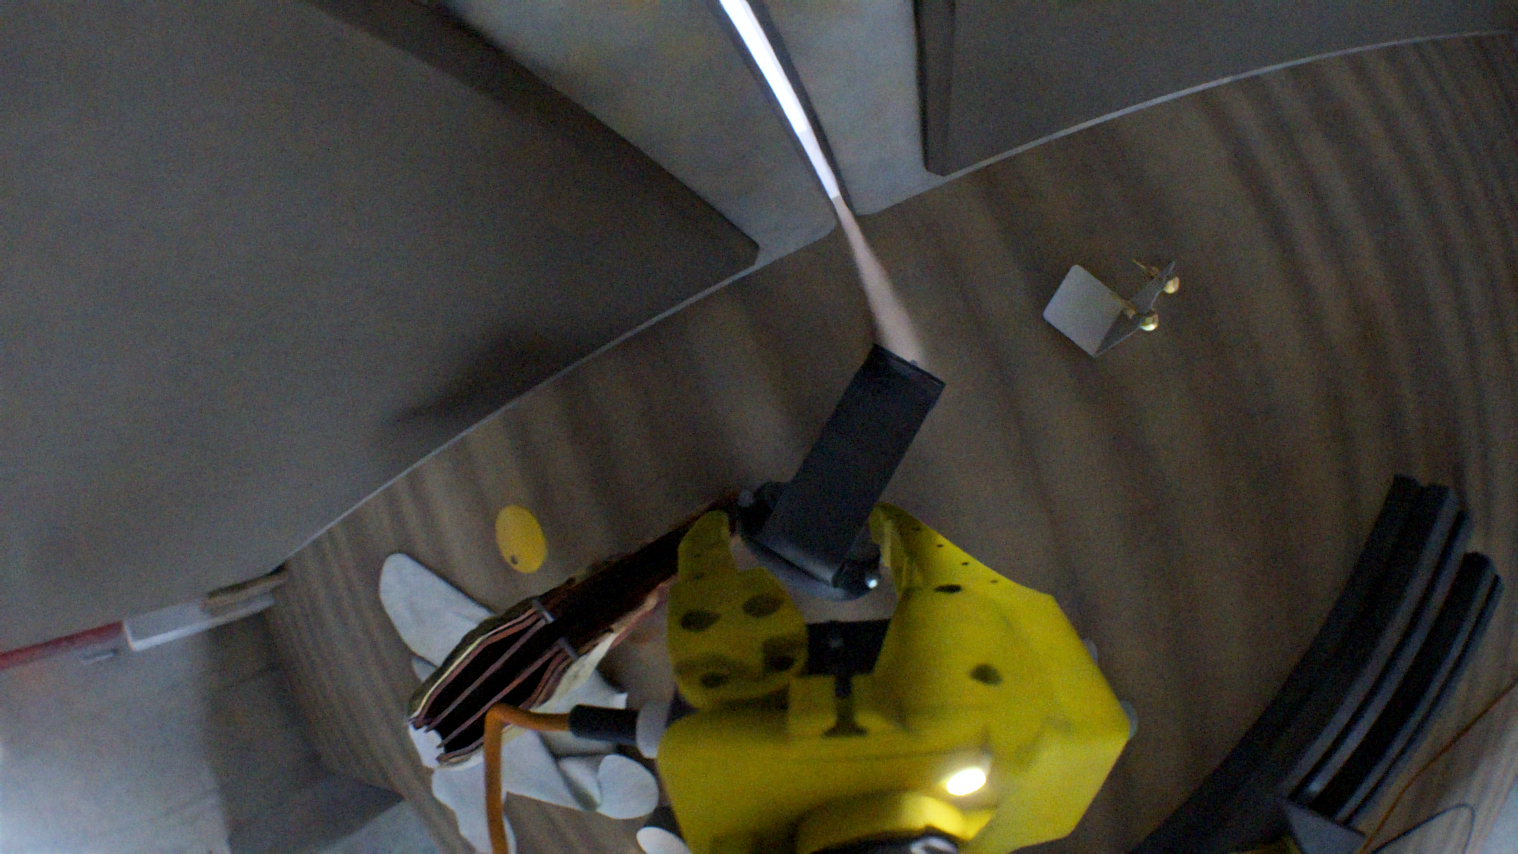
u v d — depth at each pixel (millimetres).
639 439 219
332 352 93
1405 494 95
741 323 201
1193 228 140
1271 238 127
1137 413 155
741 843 55
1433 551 72
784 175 130
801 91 100
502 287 107
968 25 70
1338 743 88
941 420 179
